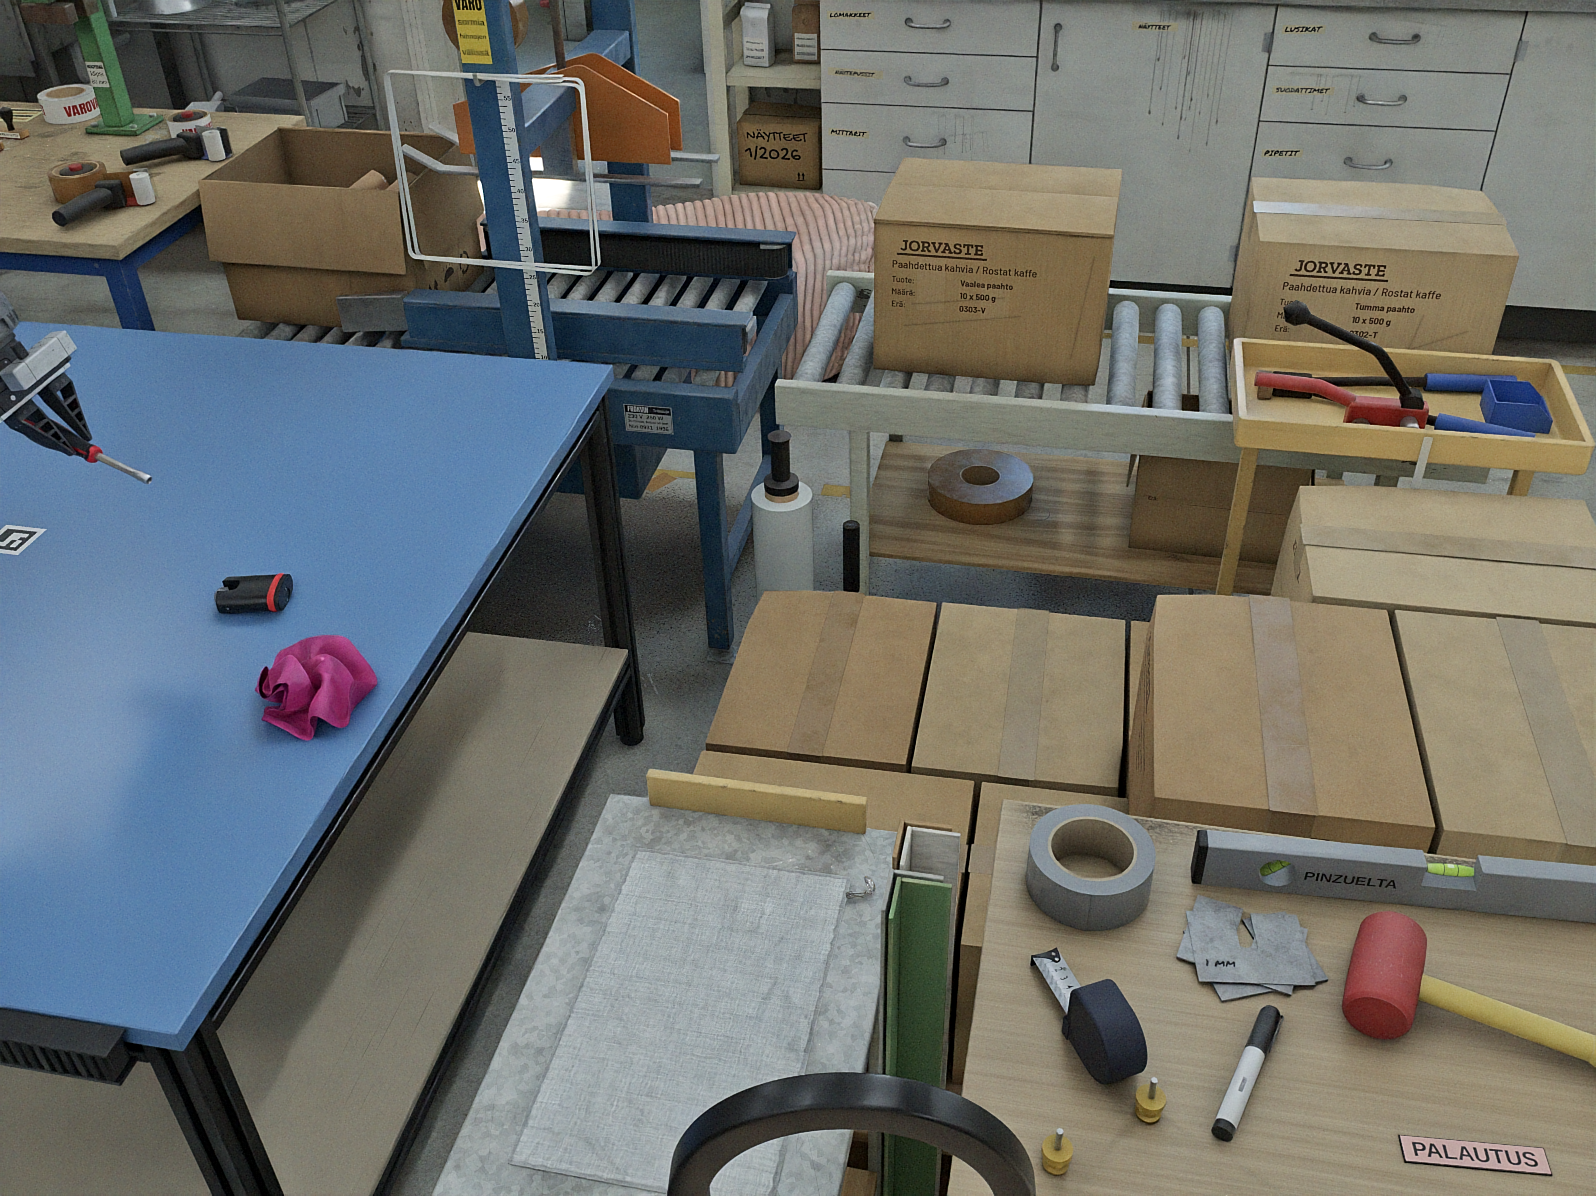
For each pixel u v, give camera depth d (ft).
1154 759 5.370
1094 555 9.007
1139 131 12.509
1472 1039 4.012
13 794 5.074
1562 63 11.520
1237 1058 3.981
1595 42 11.385
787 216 12.424
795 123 14.347
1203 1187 3.676
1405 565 6.317
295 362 7.705
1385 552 6.400
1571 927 4.320
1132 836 4.447
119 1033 4.257
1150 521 8.913
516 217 7.848
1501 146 11.974
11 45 14.060
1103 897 4.267
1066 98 12.475
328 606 5.927
